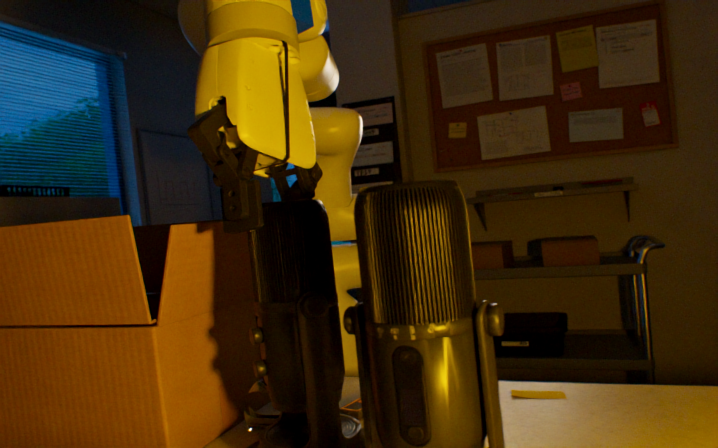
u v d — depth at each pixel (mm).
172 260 449
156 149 3611
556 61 2359
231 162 405
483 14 2458
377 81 2555
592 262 1947
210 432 502
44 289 475
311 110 889
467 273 302
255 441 496
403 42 2592
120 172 3453
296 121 466
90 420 474
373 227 297
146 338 450
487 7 2450
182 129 3881
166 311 456
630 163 2294
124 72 3427
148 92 3606
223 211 420
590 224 2364
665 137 2235
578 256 1959
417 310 293
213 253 501
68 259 460
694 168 2214
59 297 471
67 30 3058
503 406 534
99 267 452
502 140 2454
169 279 451
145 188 3485
